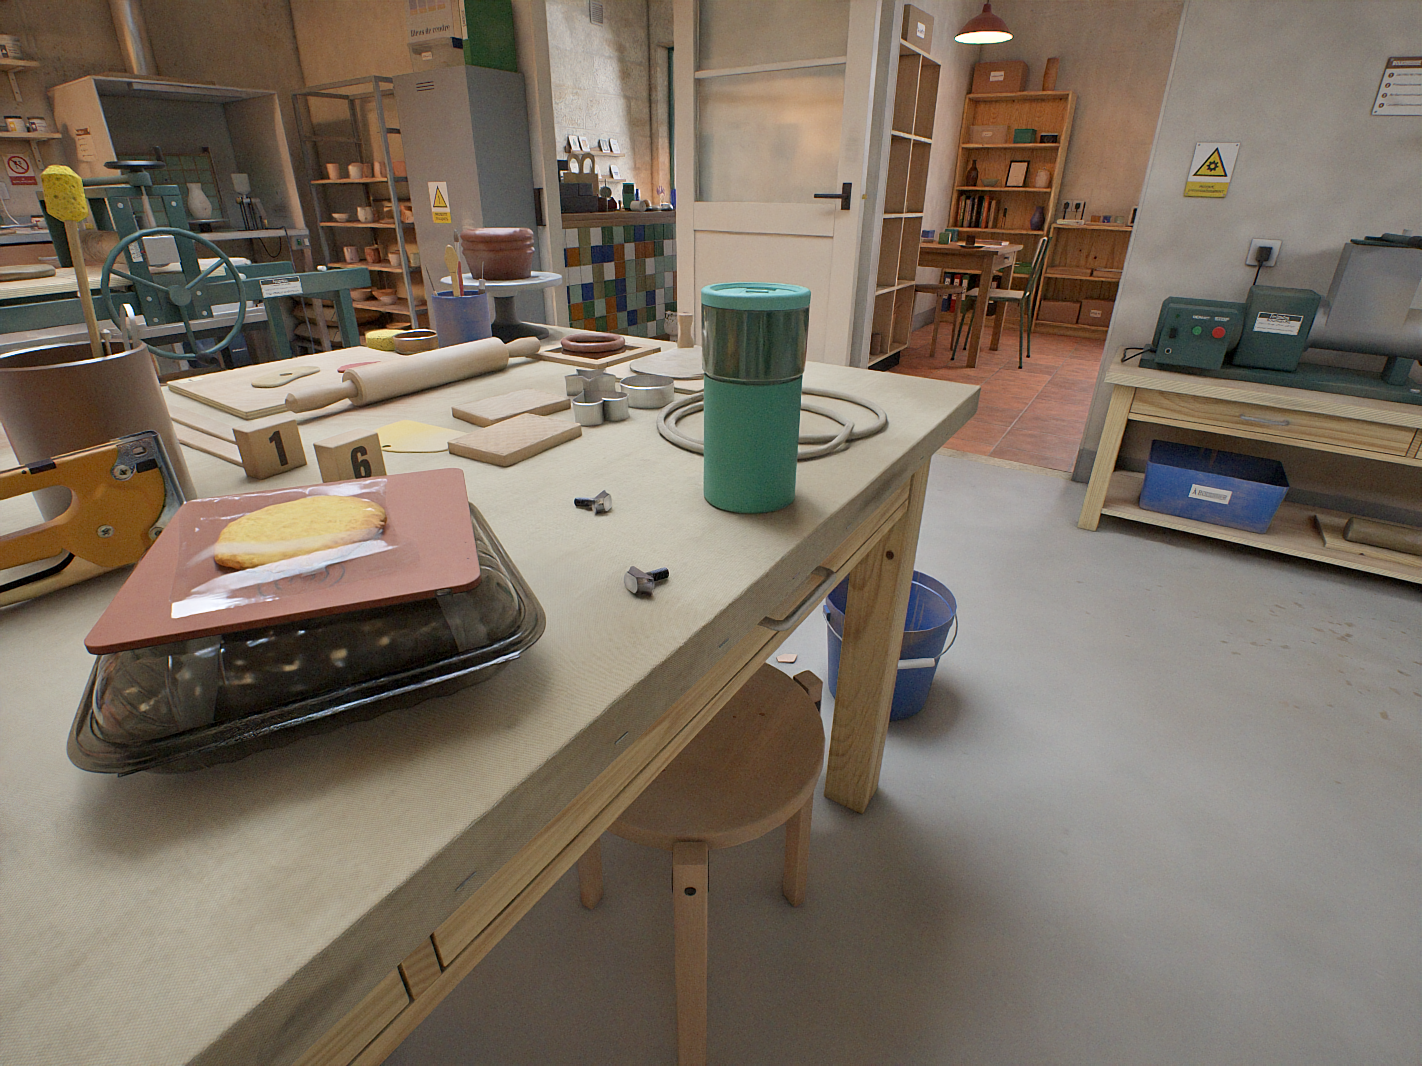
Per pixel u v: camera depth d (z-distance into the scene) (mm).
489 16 3223
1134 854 1176
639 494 628
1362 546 2008
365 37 3957
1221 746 1411
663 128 7315
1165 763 1370
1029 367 4576
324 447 598
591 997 962
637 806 705
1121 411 2150
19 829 288
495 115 3374
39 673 385
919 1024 930
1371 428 1823
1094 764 1369
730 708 841
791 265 2933
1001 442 3168
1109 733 1449
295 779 319
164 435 562
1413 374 2060
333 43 4123
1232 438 2395
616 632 431
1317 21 1889
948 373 4387
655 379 927
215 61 3971
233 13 3978
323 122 4447
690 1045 778
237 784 316
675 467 689
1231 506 2128
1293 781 1322
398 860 281
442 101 3325
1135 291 2394
